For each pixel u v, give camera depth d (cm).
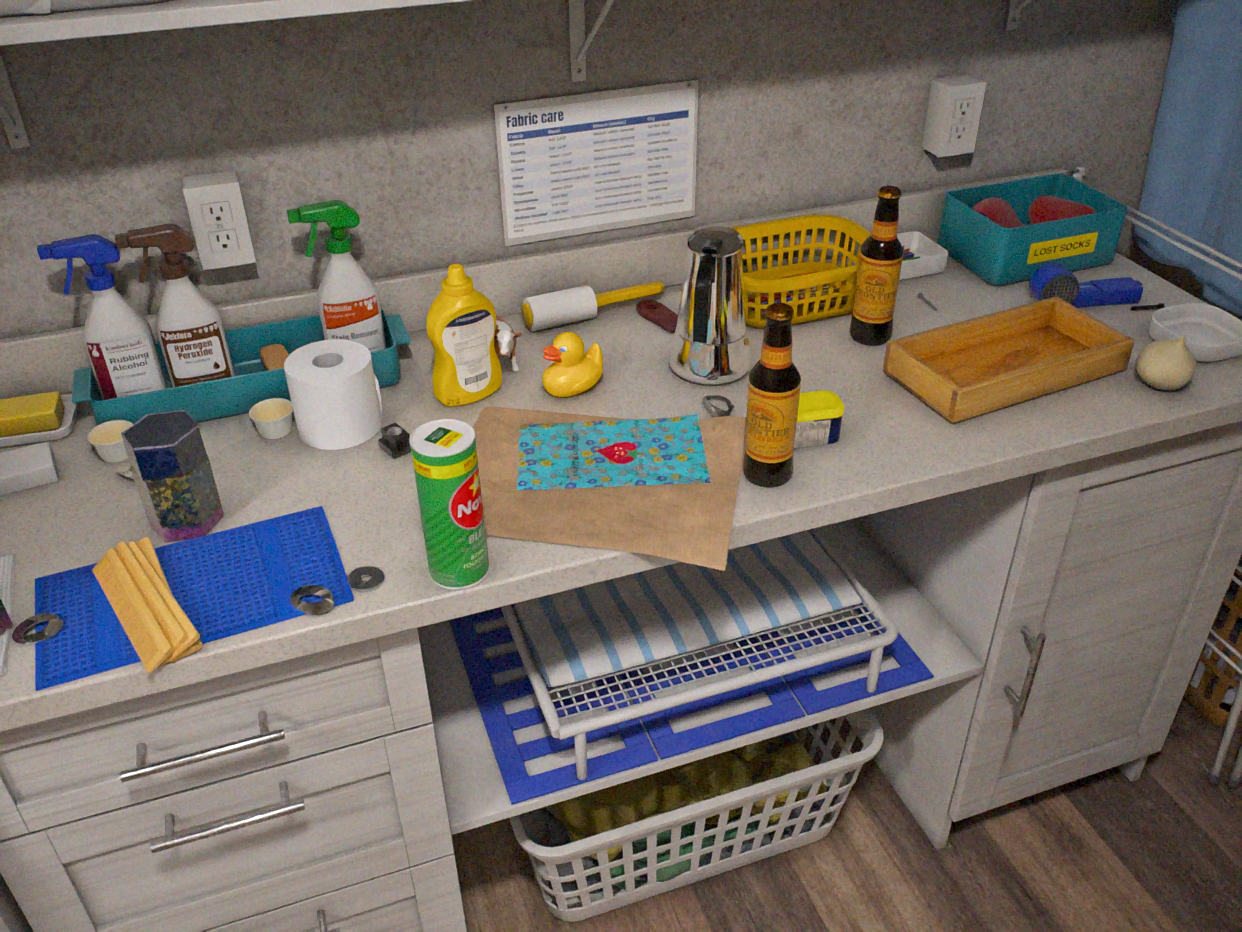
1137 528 161.6
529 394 151.2
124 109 137.9
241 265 153.8
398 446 138.3
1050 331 161.6
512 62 151.3
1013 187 187.2
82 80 134.6
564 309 164.2
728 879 192.5
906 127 179.0
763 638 174.3
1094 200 183.2
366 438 142.1
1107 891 189.5
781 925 185.2
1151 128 196.8
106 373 144.2
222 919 138.3
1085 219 174.3
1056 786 194.8
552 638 158.3
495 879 193.2
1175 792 206.2
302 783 130.1
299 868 138.6
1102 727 190.5
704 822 178.1
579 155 161.6
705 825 191.5
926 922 185.3
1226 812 202.4
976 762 180.7
